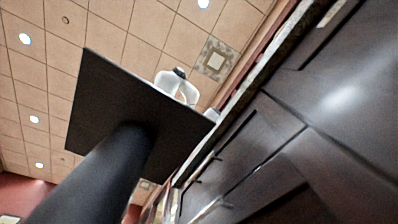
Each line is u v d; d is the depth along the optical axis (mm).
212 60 2225
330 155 165
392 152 125
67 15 1952
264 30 1816
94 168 205
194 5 1872
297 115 249
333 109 183
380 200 120
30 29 2048
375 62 170
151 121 332
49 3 1884
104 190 188
